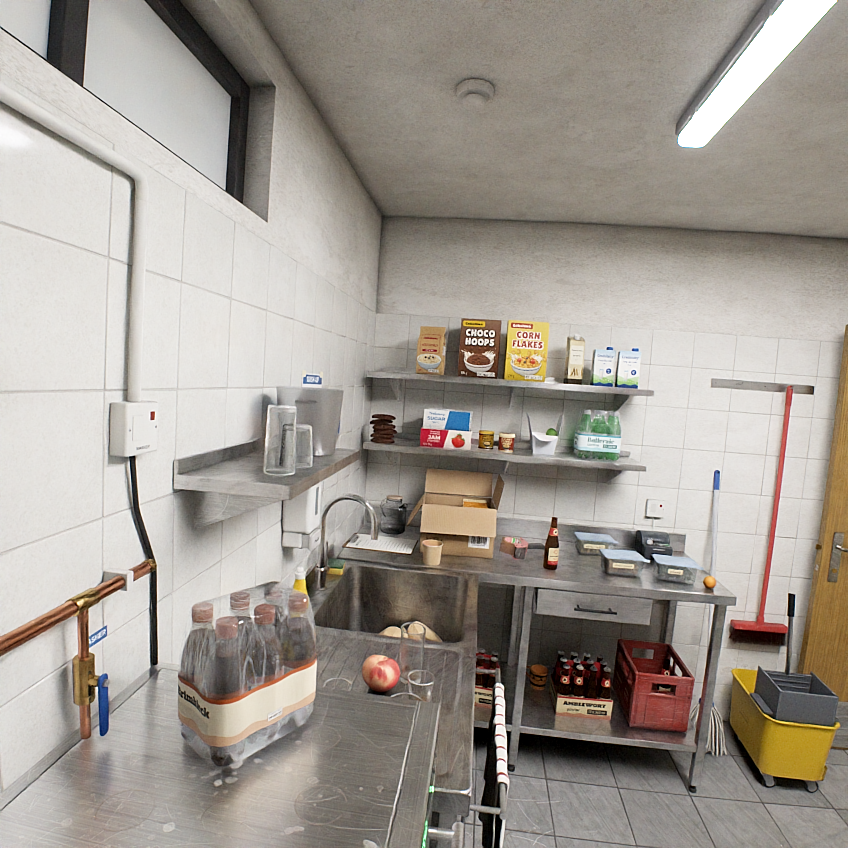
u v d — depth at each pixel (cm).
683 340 259.5
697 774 217.3
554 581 216.0
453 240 269.9
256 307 133.8
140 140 84.5
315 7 116.3
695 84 134.9
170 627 104.5
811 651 246.9
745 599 264.8
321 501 203.8
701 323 258.2
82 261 74.3
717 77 126.1
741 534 262.8
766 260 252.3
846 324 249.8
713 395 259.7
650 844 191.1
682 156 177.8
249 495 100.1
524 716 232.6
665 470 265.2
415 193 235.9
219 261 113.1
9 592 65.8
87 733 76.5
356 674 137.9
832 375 252.0
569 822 200.5
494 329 253.1
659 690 242.6
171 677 95.5
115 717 82.9
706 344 258.3
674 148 172.5
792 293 251.9
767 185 194.6
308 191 163.9
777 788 221.8
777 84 130.7
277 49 132.1
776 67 123.7
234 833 63.3
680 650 270.7
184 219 98.8
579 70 133.8
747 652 266.6
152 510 96.1
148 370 91.9
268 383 144.7
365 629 219.2
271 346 144.8
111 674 87.0
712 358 258.4
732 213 228.2
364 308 249.0
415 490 281.4
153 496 96.1
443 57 132.8
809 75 125.2
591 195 222.2
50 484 71.7
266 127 134.6
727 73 123.1
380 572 217.7
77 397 75.7
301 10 117.6
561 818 202.3
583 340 247.7
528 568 227.7
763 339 254.8
